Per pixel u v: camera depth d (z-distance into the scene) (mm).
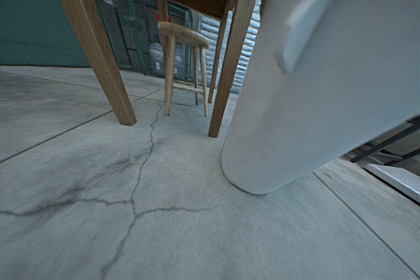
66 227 187
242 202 304
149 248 191
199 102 1072
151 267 174
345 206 383
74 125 399
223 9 679
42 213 193
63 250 166
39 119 383
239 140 247
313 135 147
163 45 783
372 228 333
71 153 304
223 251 210
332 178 511
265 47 149
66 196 222
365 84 99
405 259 277
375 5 77
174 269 178
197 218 247
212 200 289
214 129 525
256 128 195
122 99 402
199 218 247
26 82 593
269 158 206
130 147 375
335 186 465
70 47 1025
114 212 220
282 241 248
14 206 191
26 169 244
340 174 560
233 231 242
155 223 221
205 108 737
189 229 226
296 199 358
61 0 229
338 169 600
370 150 650
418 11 69
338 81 106
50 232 177
